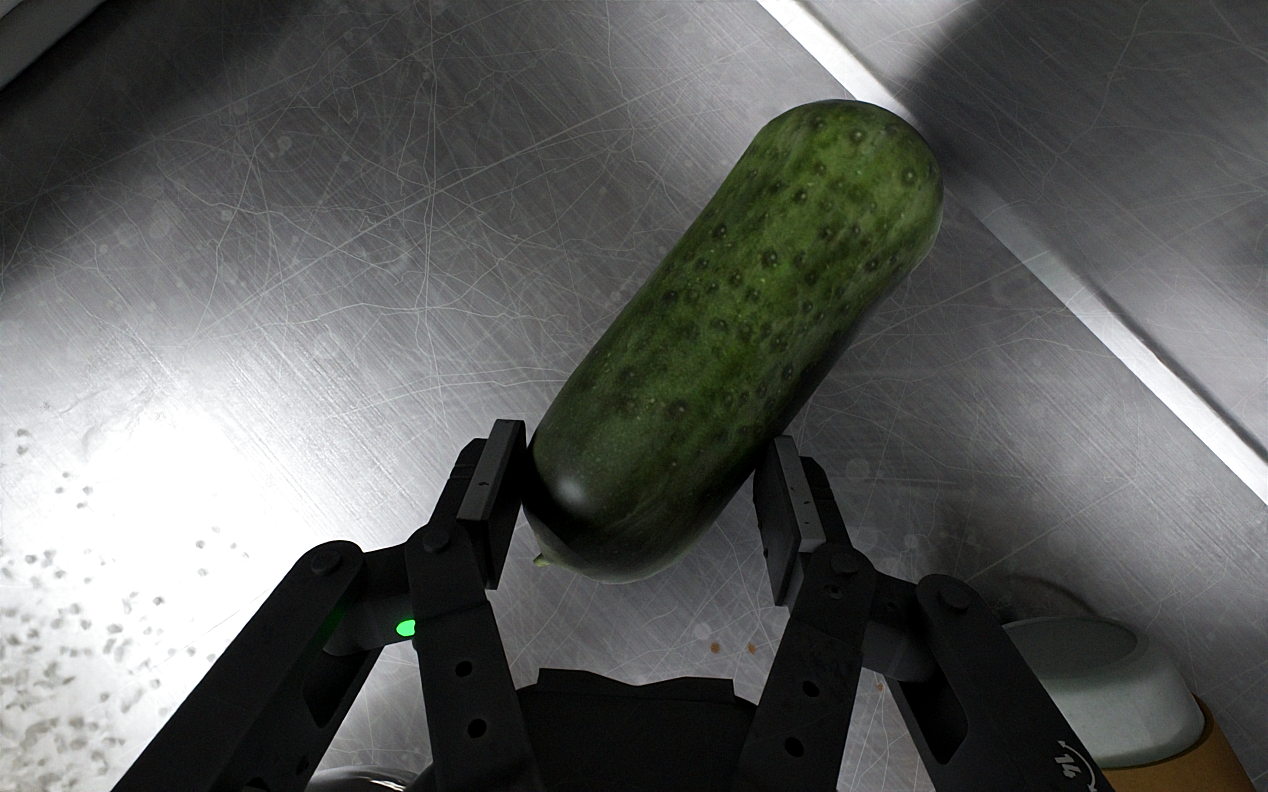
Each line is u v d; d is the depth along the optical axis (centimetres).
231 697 8.3
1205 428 17.0
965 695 9.1
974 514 17.2
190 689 17.4
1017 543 17.1
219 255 18.4
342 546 10.7
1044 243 17.3
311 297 18.2
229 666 8.7
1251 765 16.5
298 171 18.6
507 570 17.4
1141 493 17.1
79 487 17.9
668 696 8.8
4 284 18.5
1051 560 17.0
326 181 18.5
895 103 17.8
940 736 10.2
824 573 10.7
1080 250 16.5
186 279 18.4
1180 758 11.7
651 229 18.1
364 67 18.8
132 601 17.6
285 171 18.6
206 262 18.4
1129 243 15.1
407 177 18.5
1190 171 12.5
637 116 18.4
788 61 18.4
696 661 17.1
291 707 8.8
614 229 18.2
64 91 19.0
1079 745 8.3
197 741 7.8
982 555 17.1
